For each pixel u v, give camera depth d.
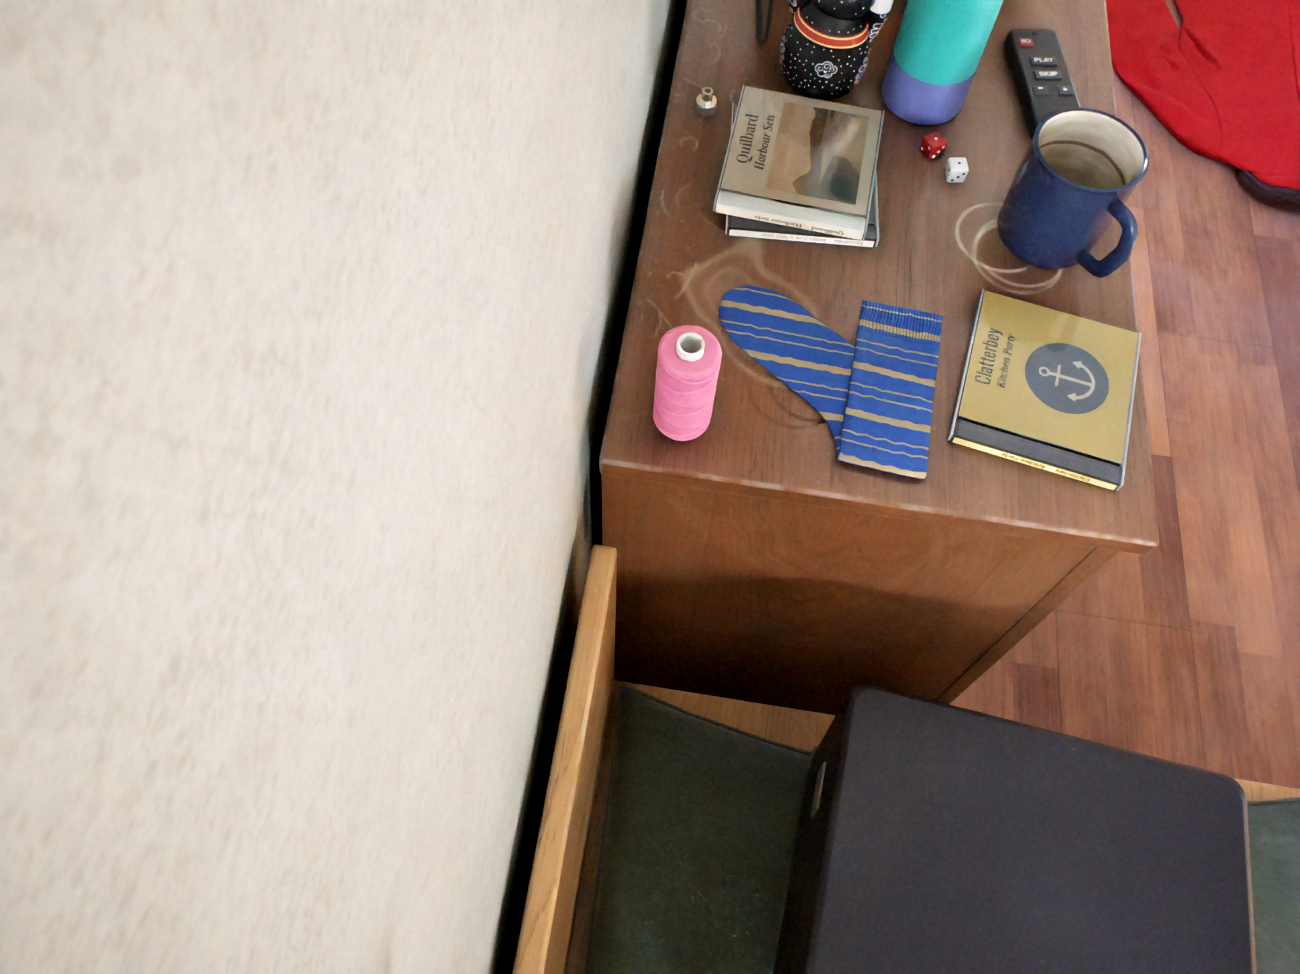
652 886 0.938
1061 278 0.829
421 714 0.358
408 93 0.246
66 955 0.149
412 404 0.290
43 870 0.140
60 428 0.130
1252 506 1.585
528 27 0.369
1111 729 1.415
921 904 0.736
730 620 1.014
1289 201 1.861
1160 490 1.594
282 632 0.216
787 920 0.876
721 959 0.901
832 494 0.731
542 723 0.773
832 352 0.785
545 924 0.667
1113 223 0.859
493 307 0.379
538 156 0.425
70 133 0.123
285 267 0.190
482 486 0.408
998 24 0.971
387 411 0.267
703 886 0.933
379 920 0.341
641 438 0.747
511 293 0.410
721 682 1.198
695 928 0.914
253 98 0.168
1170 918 0.735
